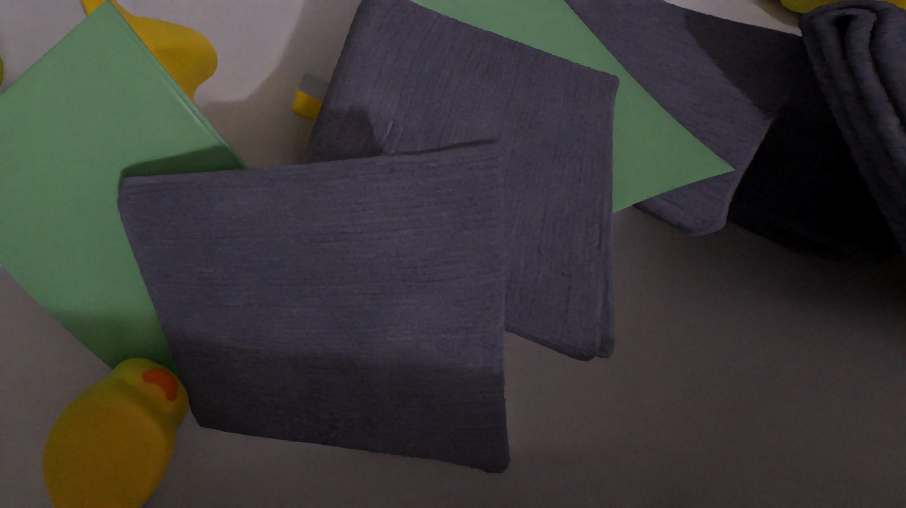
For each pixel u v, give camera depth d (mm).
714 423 258
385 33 297
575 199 225
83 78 248
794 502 234
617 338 281
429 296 187
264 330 224
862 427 261
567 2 337
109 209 259
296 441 238
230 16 410
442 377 192
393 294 194
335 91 281
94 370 293
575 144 242
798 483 242
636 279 298
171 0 419
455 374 190
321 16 406
